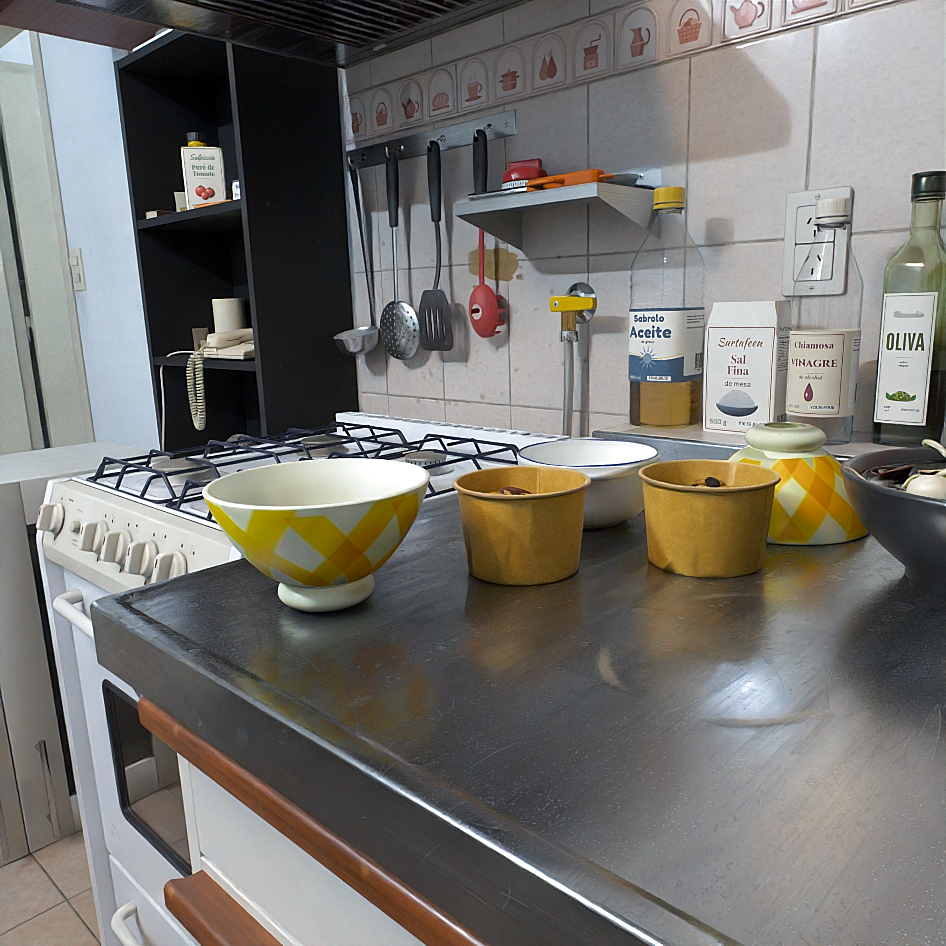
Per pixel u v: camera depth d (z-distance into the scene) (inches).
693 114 38.62
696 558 22.43
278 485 23.10
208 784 21.51
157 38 56.09
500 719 15.25
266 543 18.79
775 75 35.67
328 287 57.59
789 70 35.23
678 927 9.88
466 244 50.38
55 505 40.88
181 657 18.12
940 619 19.21
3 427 126.57
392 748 14.37
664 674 16.86
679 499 22.18
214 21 45.74
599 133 42.37
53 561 41.75
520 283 47.95
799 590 21.38
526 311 48.02
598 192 36.72
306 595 20.41
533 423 49.24
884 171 33.36
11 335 125.69
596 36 41.46
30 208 123.99
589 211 43.68
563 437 43.15
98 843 46.74
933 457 24.46
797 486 25.53
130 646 19.98
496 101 46.64
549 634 19.06
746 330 35.04
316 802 14.82
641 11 39.50
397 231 54.55
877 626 18.93
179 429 68.17
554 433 48.23
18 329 126.73
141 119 62.55
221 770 17.90
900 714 14.97
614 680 16.66
